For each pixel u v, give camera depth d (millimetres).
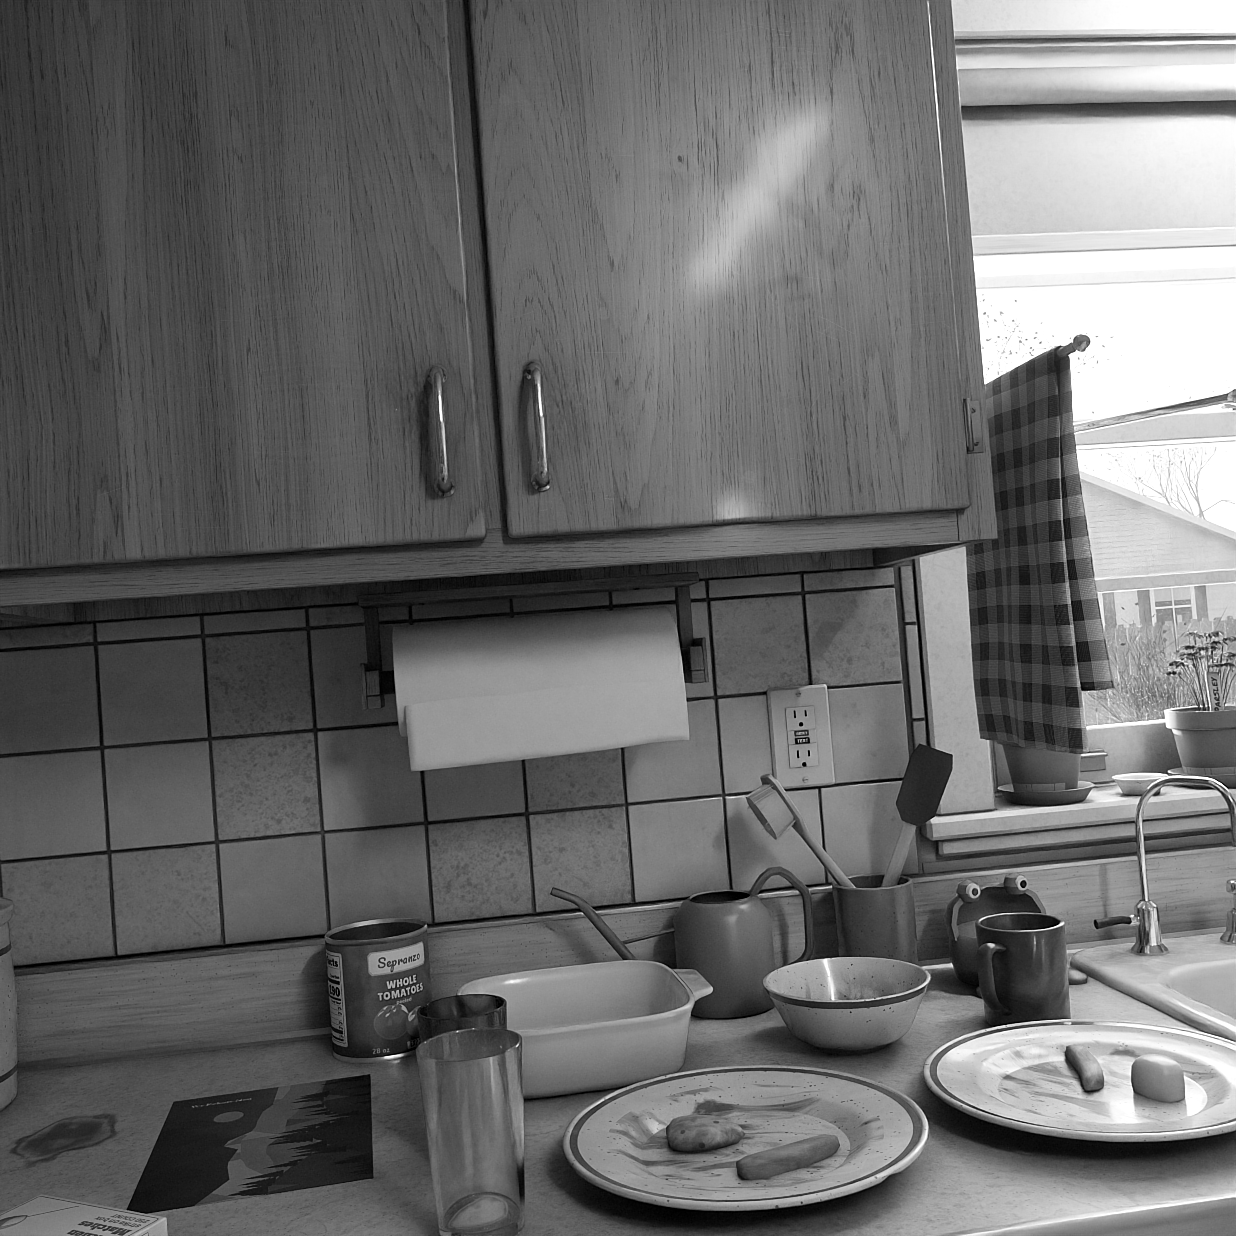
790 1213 835
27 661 1323
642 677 1245
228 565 1065
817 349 1121
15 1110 1168
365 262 1074
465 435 1079
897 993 1208
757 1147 928
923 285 1136
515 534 1082
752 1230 815
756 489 1109
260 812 1347
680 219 1110
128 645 1337
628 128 1107
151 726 1337
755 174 1120
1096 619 1082
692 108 1116
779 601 1428
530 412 1087
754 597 1426
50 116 1046
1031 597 1148
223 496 1051
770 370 1115
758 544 1124
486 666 1225
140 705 1336
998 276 1644
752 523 1124
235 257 1060
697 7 1120
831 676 1432
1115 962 1339
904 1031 1139
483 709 1226
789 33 1130
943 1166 890
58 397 1038
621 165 1105
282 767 1352
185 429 1050
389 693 1263
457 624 1258
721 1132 933
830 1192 805
